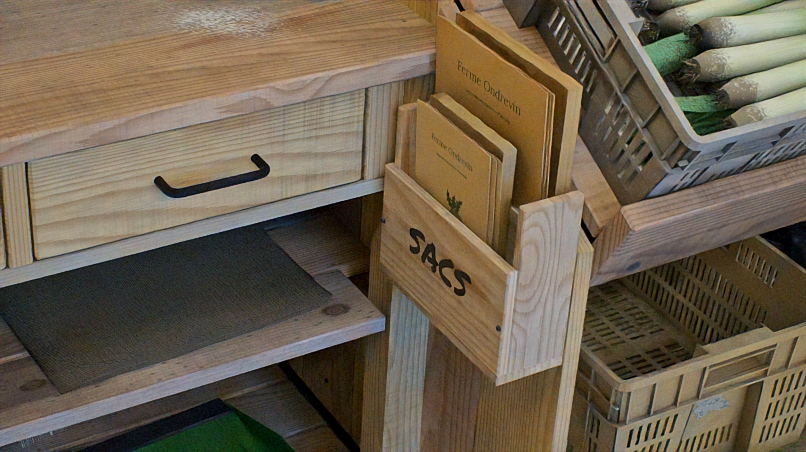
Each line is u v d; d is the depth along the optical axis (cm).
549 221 151.9
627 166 159.6
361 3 174.9
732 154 151.2
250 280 188.7
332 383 218.0
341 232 200.7
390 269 174.7
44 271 155.6
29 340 175.5
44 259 155.2
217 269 190.0
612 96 154.0
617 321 243.5
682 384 197.9
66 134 146.6
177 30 166.4
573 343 163.1
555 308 158.8
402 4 175.3
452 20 168.1
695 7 170.4
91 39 162.9
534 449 173.2
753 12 173.3
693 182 155.1
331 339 182.1
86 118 147.9
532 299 156.2
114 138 149.7
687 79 163.3
